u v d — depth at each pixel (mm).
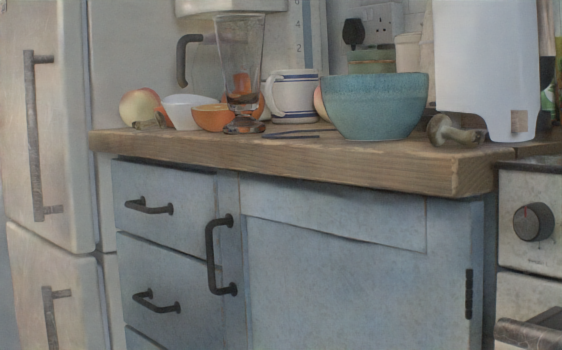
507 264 671
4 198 1927
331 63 1800
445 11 767
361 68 1348
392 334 815
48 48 1468
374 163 745
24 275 1830
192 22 1565
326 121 1330
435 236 734
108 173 1486
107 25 1459
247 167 945
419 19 1528
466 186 665
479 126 817
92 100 1459
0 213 2252
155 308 1232
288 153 867
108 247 1496
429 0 939
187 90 1571
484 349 720
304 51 1422
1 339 2273
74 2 1416
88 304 1478
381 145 779
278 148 883
